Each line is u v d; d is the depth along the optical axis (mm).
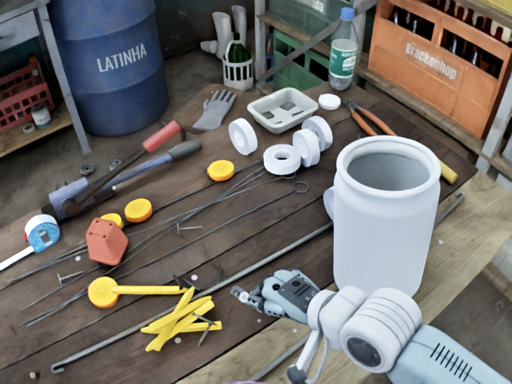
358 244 509
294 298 399
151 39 1925
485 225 698
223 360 545
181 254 675
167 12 2527
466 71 1122
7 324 570
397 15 1384
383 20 1309
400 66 1348
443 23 1114
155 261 665
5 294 610
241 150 841
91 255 630
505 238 674
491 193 755
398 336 315
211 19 2757
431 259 653
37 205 1779
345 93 1005
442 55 1175
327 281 632
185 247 685
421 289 614
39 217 656
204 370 534
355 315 342
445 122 1248
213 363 542
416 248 499
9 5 1419
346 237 523
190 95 2374
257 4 1819
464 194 746
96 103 1955
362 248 508
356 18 1357
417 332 328
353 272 547
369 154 554
